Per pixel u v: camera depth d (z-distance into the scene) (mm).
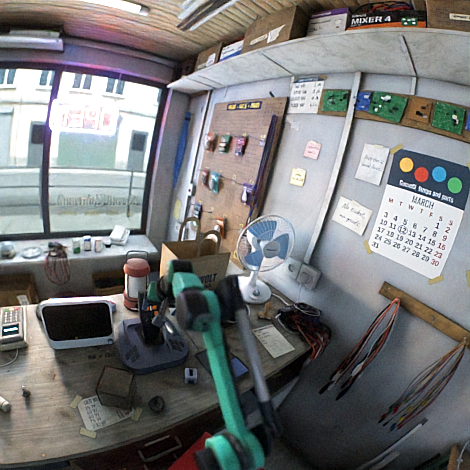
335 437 804
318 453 867
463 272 474
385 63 527
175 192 2029
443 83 435
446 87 432
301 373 1003
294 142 988
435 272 553
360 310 779
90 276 1866
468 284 458
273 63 841
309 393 957
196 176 1712
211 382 545
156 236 2166
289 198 1040
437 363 494
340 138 805
